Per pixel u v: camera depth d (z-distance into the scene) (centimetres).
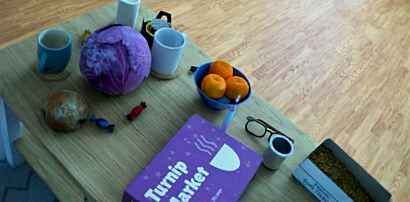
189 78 111.7
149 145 93.5
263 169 97.8
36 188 124.6
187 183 83.0
